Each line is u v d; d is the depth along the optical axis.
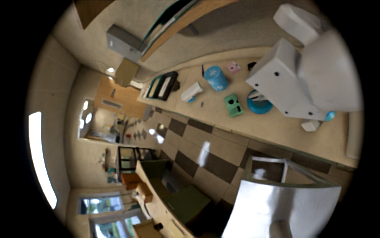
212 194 1.101
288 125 0.238
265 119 0.305
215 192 1.086
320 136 0.139
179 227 0.513
